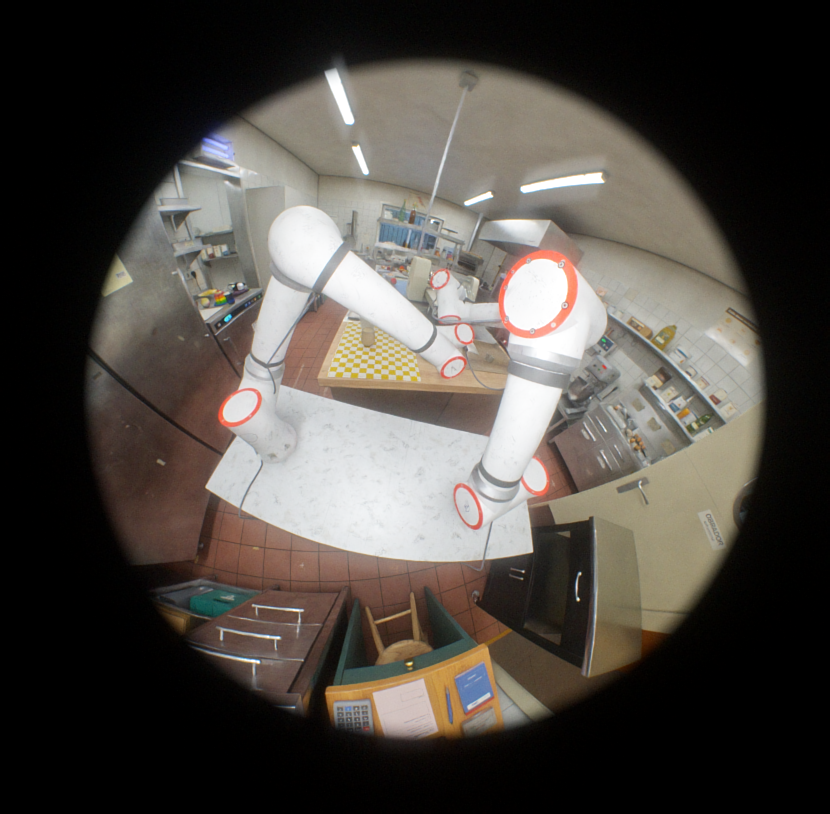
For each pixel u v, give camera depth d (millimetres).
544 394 194
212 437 658
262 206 851
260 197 766
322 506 359
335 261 154
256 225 980
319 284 168
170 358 356
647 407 1060
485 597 635
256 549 581
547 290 142
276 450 364
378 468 477
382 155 1112
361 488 424
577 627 197
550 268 131
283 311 254
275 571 549
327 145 797
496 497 271
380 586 697
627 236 811
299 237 120
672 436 775
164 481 286
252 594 353
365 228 2828
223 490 268
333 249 147
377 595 653
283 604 338
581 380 1713
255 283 1455
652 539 322
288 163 875
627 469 923
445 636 394
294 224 112
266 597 345
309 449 445
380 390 714
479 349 1057
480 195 1793
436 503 450
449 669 161
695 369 570
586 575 317
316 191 1843
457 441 618
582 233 1417
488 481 282
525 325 180
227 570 410
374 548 329
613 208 626
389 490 443
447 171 1342
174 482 339
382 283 215
